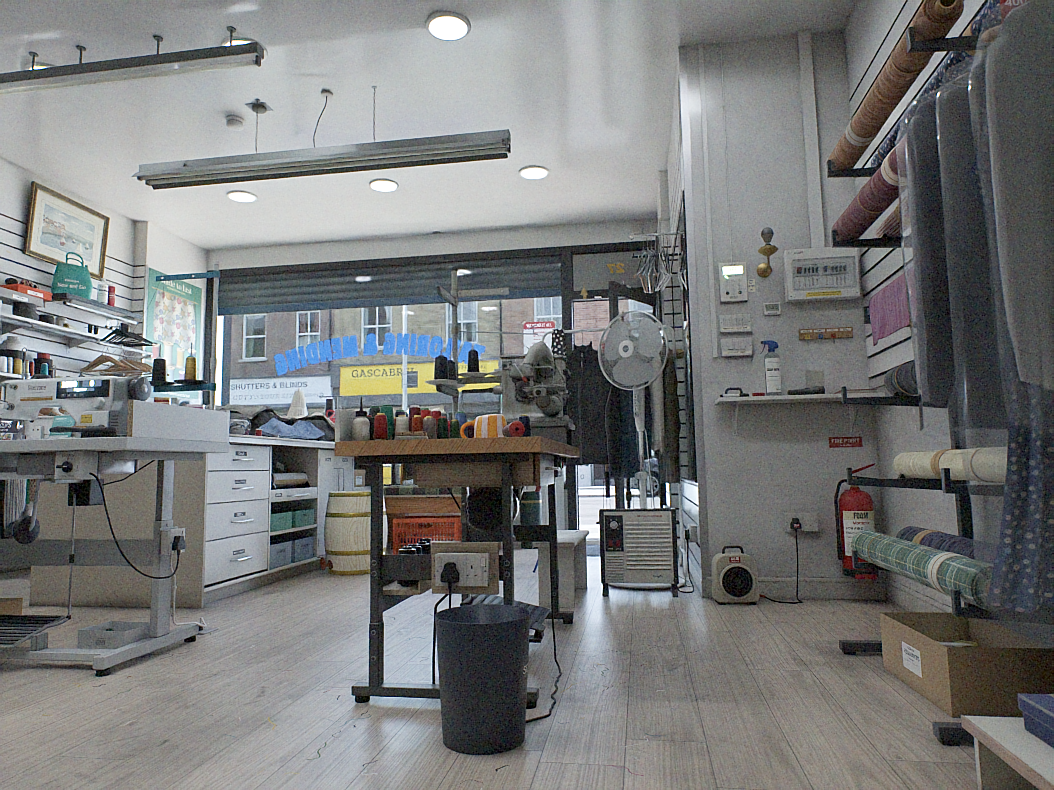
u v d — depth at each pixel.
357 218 6.210
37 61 3.781
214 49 3.501
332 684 2.142
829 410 3.438
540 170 5.242
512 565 1.951
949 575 1.696
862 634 2.650
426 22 3.491
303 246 6.865
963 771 1.465
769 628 2.773
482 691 1.597
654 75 4.022
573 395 4.543
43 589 3.540
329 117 4.433
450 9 3.414
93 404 2.482
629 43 3.714
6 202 4.933
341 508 4.437
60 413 4.861
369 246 6.752
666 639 2.626
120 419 2.467
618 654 2.427
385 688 1.958
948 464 2.027
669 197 5.189
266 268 6.898
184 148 4.820
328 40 3.641
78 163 5.022
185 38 3.605
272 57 3.783
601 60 3.864
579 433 4.502
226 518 3.627
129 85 4.030
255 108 4.258
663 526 3.528
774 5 3.427
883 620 2.196
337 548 4.409
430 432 2.111
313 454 4.687
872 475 3.376
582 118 4.502
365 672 2.264
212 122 4.470
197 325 6.826
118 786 1.464
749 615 3.019
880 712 1.819
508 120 4.511
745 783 1.428
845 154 2.450
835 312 3.480
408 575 1.999
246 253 6.957
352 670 2.289
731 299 3.543
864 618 2.921
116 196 5.627
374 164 4.124
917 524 2.922
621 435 4.422
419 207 5.976
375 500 2.020
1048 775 1.133
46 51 3.694
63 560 2.697
